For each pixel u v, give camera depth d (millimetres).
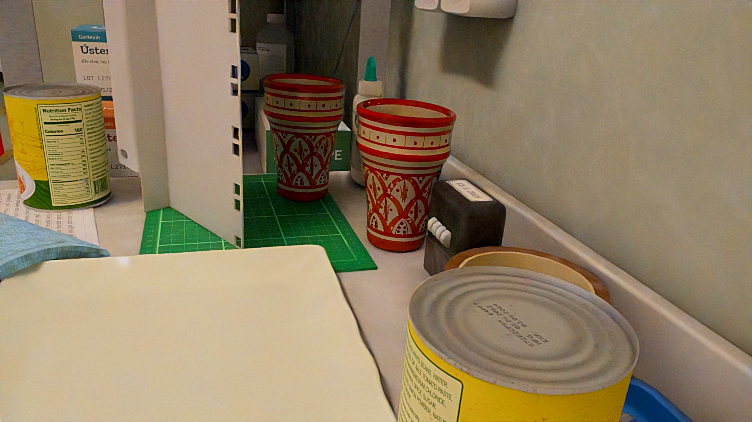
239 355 317
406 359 195
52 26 1283
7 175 1368
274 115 522
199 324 343
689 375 294
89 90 518
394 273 438
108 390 283
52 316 340
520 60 460
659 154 327
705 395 285
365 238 496
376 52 664
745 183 276
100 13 1301
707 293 300
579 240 399
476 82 533
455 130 581
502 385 160
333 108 527
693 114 303
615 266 358
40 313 340
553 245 402
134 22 456
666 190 323
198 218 492
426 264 440
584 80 386
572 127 401
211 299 370
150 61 474
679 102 311
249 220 510
